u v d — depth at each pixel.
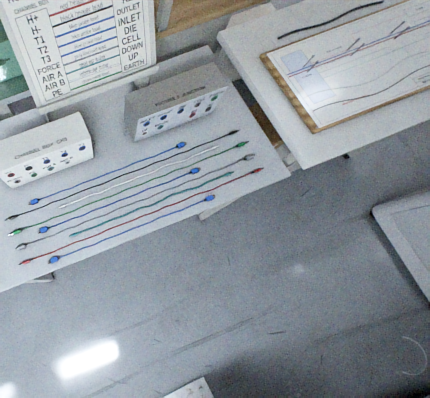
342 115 0.916
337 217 1.681
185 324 1.566
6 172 0.853
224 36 1.046
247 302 1.580
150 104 0.869
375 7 1.045
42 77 0.792
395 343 1.485
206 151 0.978
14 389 1.525
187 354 1.525
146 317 1.587
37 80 0.793
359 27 1.006
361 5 1.051
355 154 1.702
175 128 1.009
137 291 1.628
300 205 1.712
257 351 1.511
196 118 1.009
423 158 1.751
